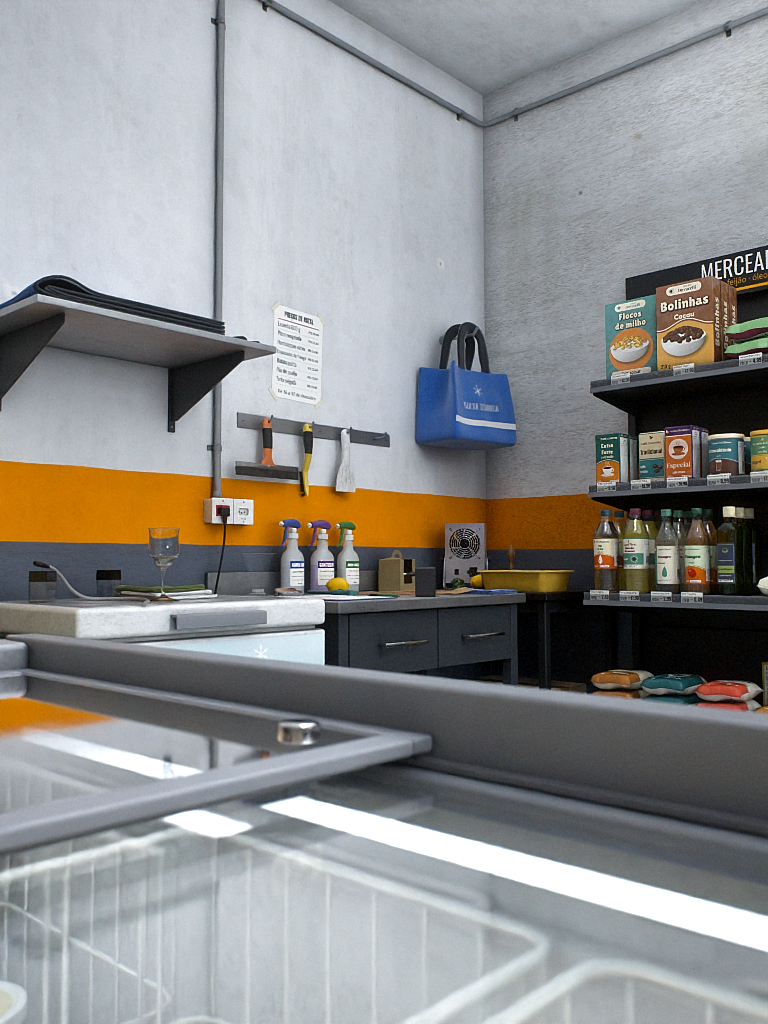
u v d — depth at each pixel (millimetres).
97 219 2454
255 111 2877
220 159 2736
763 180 2971
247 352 2404
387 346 3285
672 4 3165
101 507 2428
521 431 3577
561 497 3441
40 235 2334
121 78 2527
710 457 2671
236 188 2808
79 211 2416
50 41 2376
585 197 3424
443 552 3469
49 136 2363
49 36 2375
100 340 2270
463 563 3318
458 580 3212
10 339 2185
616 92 3353
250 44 2873
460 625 2657
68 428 2368
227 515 2655
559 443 3457
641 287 3165
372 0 3139
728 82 3065
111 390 2464
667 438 2755
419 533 3372
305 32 3051
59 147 2382
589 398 3377
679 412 3093
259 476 2765
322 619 2232
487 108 3759
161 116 2618
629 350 2943
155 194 2592
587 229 3412
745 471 2706
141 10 2583
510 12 3209
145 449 2534
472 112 3723
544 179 3553
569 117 3487
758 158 2985
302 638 2186
